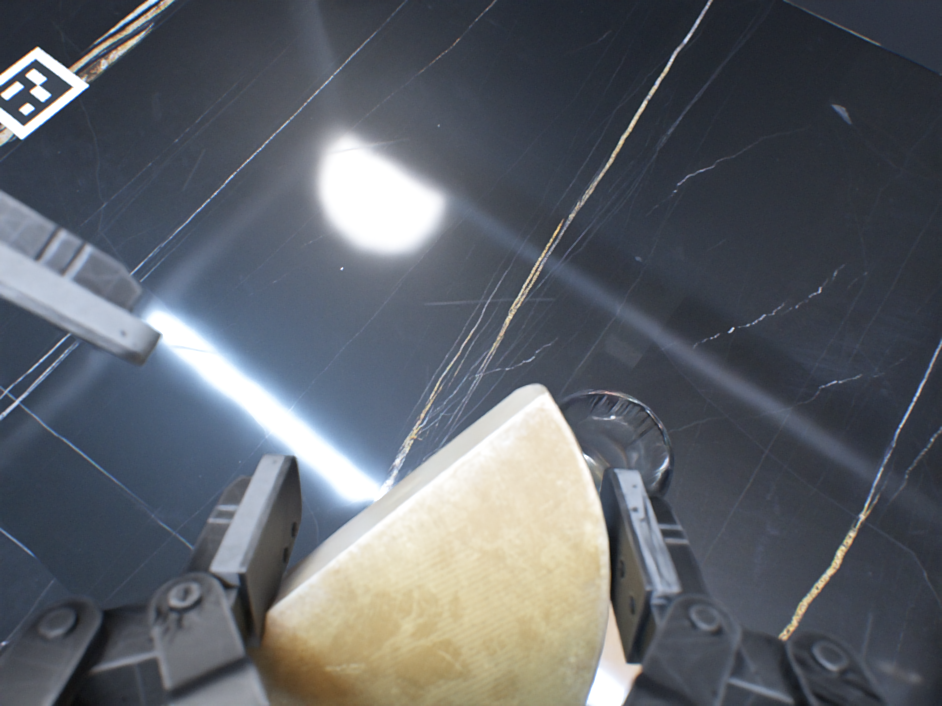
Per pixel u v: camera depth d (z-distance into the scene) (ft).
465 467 0.426
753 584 1.291
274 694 0.414
